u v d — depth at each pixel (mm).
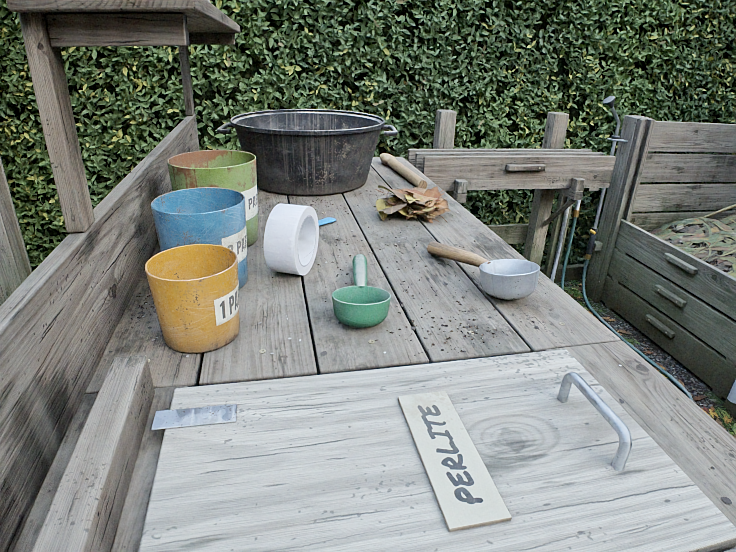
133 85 2037
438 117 2025
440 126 2015
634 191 2258
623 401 500
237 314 582
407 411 451
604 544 332
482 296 708
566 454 411
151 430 445
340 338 597
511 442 423
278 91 2181
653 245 2124
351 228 951
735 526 362
